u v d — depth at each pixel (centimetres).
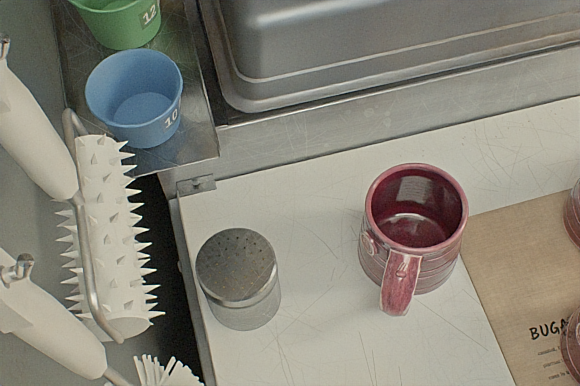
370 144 86.0
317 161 84.8
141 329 45.9
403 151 84.9
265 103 78.1
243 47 73.5
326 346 75.2
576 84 85.7
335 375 73.9
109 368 38.8
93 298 41.0
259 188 83.5
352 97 79.9
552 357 73.4
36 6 59.5
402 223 80.1
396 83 79.7
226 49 79.7
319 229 81.0
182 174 82.3
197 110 63.7
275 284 71.8
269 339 75.8
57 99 58.8
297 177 84.0
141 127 58.4
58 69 62.3
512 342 74.2
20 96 34.7
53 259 45.5
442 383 73.1
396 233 79.7
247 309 70.8
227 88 79.2
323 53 75.2
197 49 83.6
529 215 80.3
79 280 45.7
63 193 40.5
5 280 27.4
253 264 69.9
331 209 82.0
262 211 82.3
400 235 79.5
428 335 75.3
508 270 77.6
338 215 81.6
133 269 45.8
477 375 73.3
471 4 74.4
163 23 68.1
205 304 77.8
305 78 77.1
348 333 75.7
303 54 74.7
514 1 75.4
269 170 84.5
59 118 57.7
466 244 79.1
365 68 77.9
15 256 38.1
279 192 83.2
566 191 81.3
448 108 83.9
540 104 87.4
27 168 37.8
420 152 84.7
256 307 71.3
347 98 79.8
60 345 32.0
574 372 71.1
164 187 83.3
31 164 37.3
